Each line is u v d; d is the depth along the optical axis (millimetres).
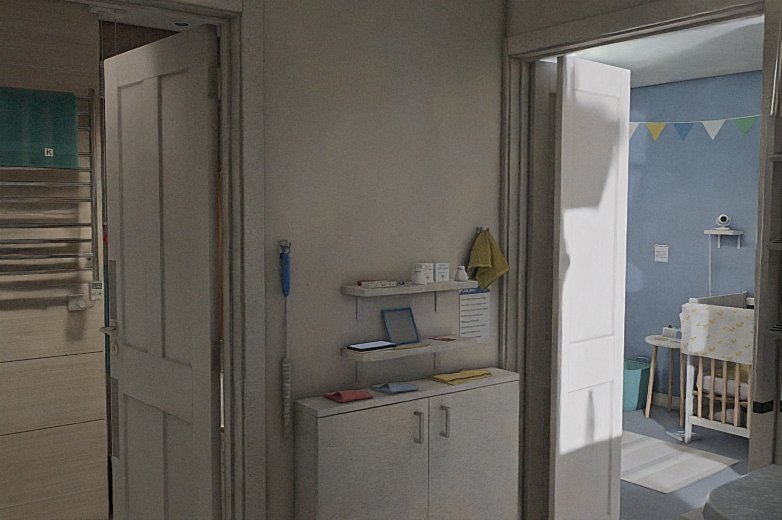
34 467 3324
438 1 2583
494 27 2744
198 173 2297
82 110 3362
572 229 2795
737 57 4528
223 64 2207
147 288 2597
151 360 2596
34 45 3232
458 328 2720
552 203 2883
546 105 2826
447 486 2540
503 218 2803
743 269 5068
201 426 2348
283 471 2321
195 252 2331
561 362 2772
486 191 2765
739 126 5054
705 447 4636
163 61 2439
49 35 3265
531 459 2891
